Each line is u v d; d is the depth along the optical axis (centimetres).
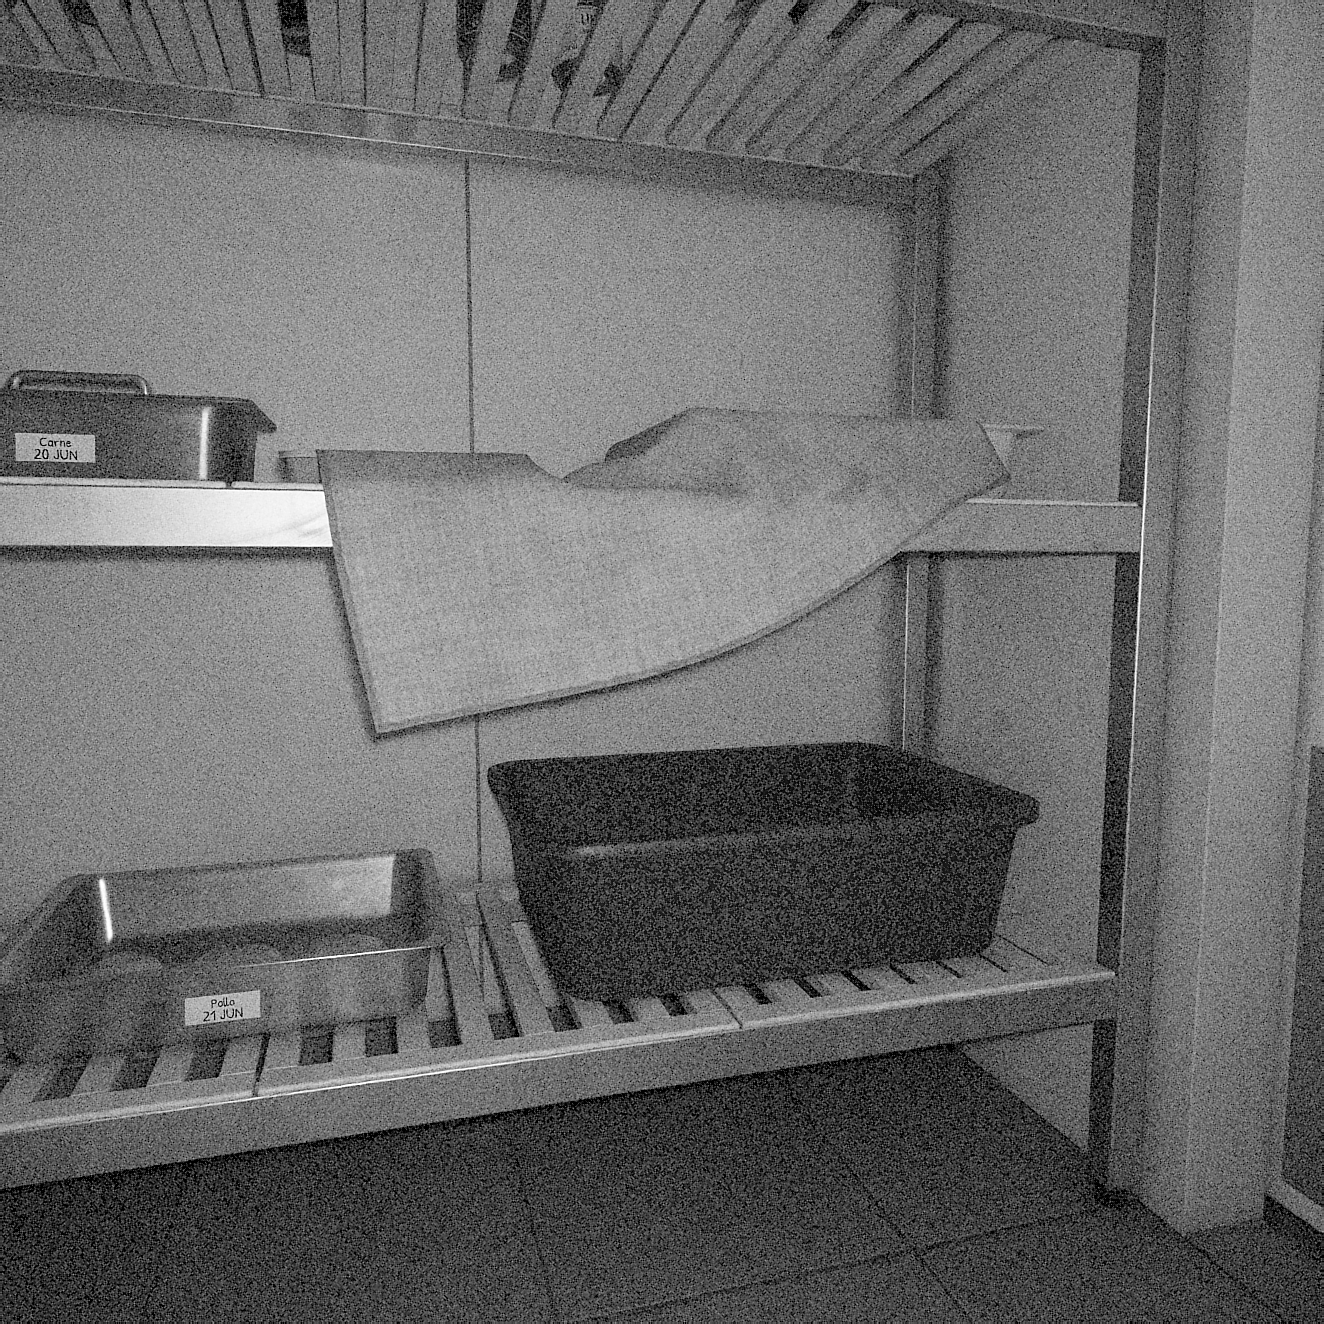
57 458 70.1
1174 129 78.6
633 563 68.8
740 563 70.5
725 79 90.1
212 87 91.8
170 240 96.1
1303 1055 83.2
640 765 108.2
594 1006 78.6
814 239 114.7
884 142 105.2
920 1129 100.3
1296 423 79.1
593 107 106.2
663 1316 75.4
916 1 72.6
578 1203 88.7
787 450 75.1
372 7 78.5
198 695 100.8
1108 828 86.2
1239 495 78.2
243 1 95.9
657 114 97.1
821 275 115.3
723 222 111.4
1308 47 75.9
